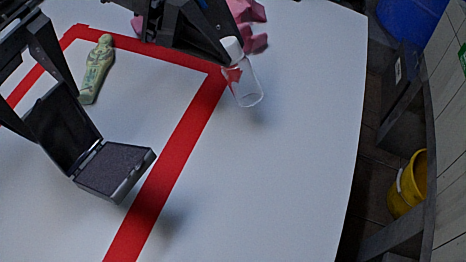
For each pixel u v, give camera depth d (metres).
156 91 0.480
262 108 0.481
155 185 0.394
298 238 0.372
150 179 0.398
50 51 0.266
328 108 0.496
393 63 1.421
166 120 0.452
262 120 0.468
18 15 0.237
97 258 0.332
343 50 0.590
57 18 0.580
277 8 0.648
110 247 0.342
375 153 1.326
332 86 0.526
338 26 0.639
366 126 1.408
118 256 0.338
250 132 0.454
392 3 1.420
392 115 1.239
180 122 0.452
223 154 0.429
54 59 0.272
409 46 1.294
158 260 0.342
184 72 0.508
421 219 0.699
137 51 0.528
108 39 0.510
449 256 0.461
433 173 0.675
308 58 0.561
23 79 0.474
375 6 1.704
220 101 0.481
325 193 0.410
